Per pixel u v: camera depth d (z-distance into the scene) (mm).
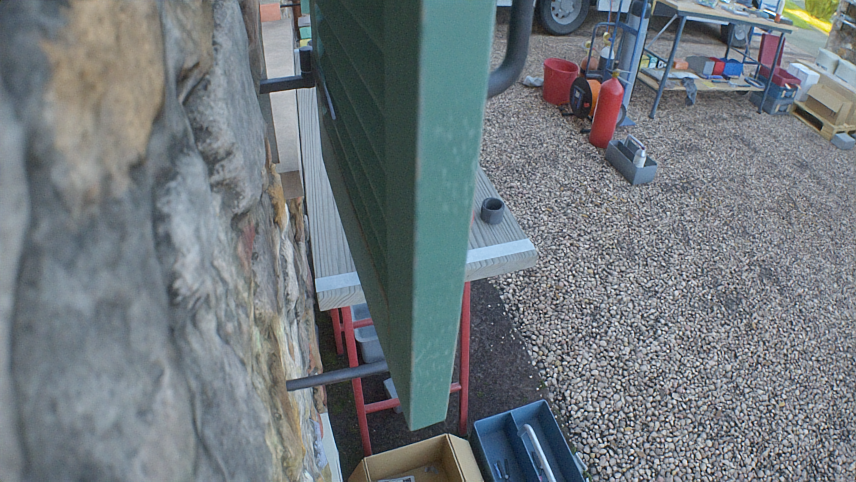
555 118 3001
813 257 1975
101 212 114
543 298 1747
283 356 525
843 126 3261
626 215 2197
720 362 1494
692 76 3284
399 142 232
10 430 60
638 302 1738
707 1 2738
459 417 1272
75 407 93
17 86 76
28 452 71
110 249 115
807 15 11206
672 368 1480
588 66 3027
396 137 236
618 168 2503
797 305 1708
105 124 117
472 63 188
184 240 177
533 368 1493
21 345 80
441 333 294
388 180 271
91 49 110
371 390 1413
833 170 2809
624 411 1361
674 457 1222
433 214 230
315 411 896
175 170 184
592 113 2831
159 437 126
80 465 89
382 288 370
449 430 1313
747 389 1388
